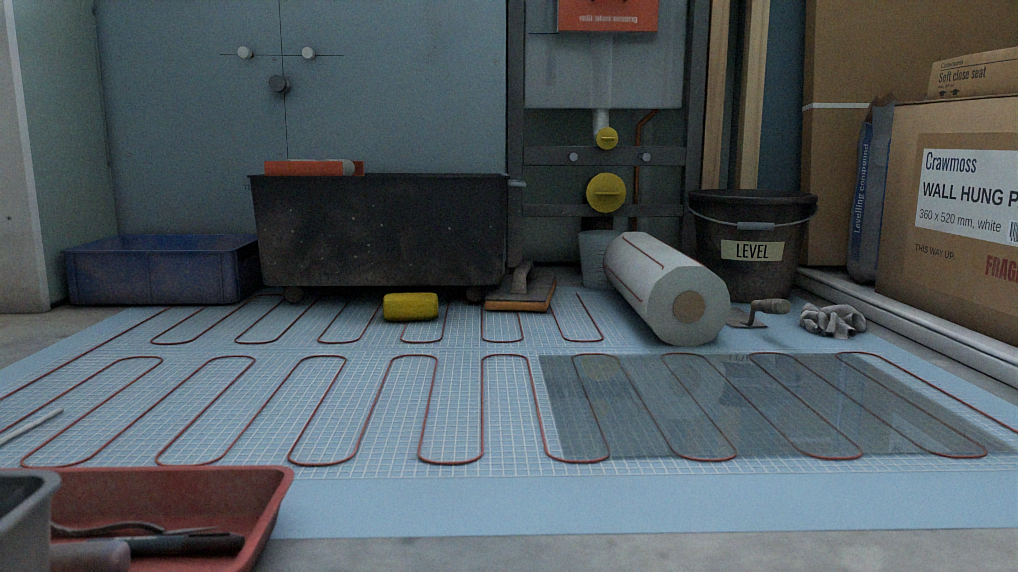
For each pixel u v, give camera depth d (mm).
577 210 1884
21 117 1456
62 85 1606
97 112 1752
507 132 1840
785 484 781
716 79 1830
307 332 1383
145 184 1821
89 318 1485
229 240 1823
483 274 1566
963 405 1016
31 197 1488
